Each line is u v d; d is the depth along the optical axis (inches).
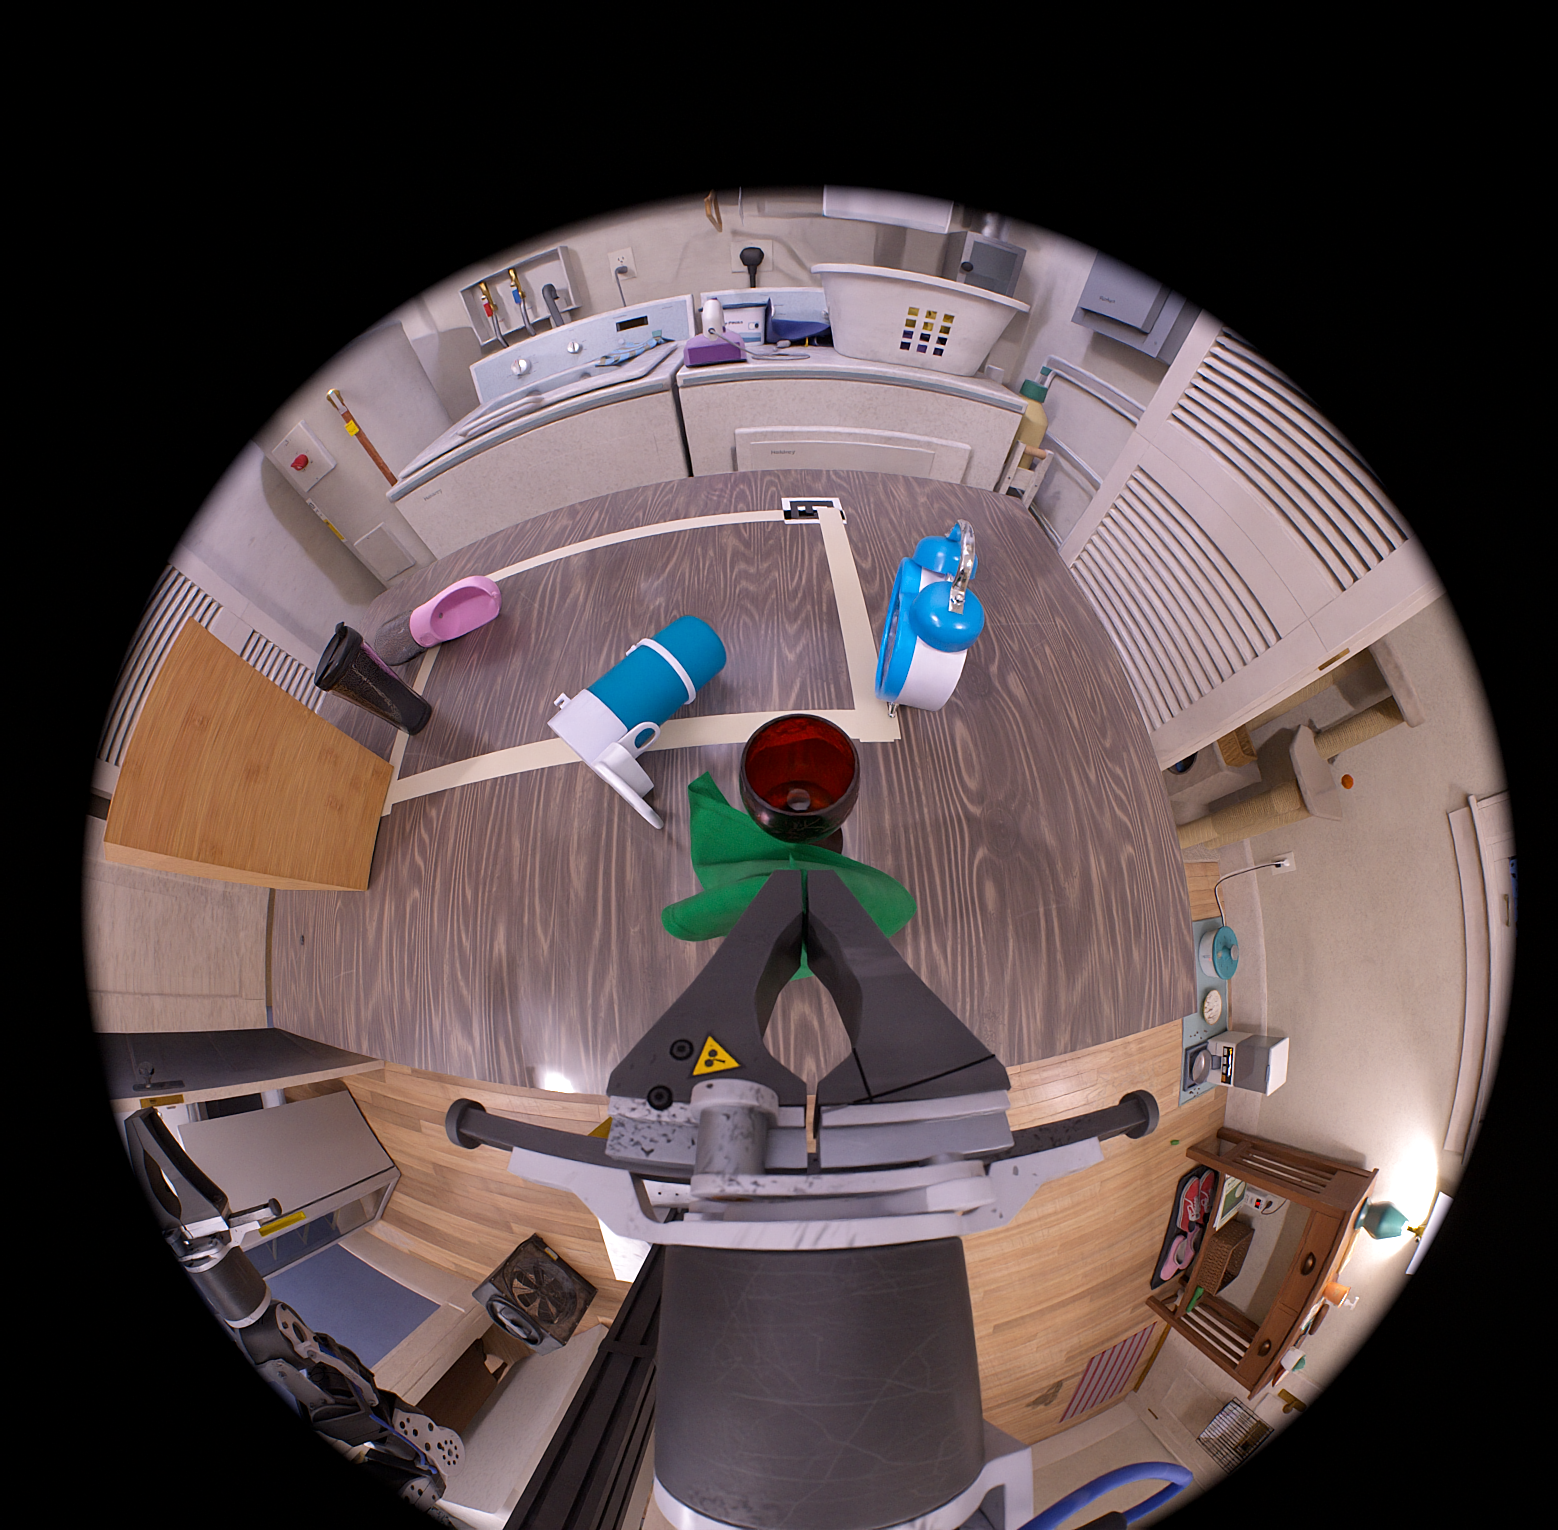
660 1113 2.78
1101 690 13.15
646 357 11.97
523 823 11.83
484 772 12.10
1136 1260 35.24
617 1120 2.76
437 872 11.53
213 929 10.65
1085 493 21.58
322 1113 28.93
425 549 22.81
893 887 10.76
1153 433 8.00
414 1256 32.67
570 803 11.94
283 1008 10.24
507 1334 31.47
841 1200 2.15
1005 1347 33.38
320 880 8.66
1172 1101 39.55
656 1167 2.68
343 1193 23.53
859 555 13.87
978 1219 2.31
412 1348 15.35
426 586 14.17
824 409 16.05
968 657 13.06
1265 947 35.82
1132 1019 11.19
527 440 13.54
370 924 11.15
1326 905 24.67
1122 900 11.81
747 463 20.28
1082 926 11.64
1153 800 12.45
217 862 3.92
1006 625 13.45
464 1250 34.18
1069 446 19.49
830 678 12.73
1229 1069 34.91
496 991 11.00
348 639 6.76
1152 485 11.18
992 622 13.44
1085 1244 36.38
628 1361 8.27
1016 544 14.59
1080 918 11.68
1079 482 21.42
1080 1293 34.75
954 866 11.84
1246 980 39.00
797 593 13.38
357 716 12.69
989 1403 30.58
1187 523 10.64
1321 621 5.70
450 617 12.48
